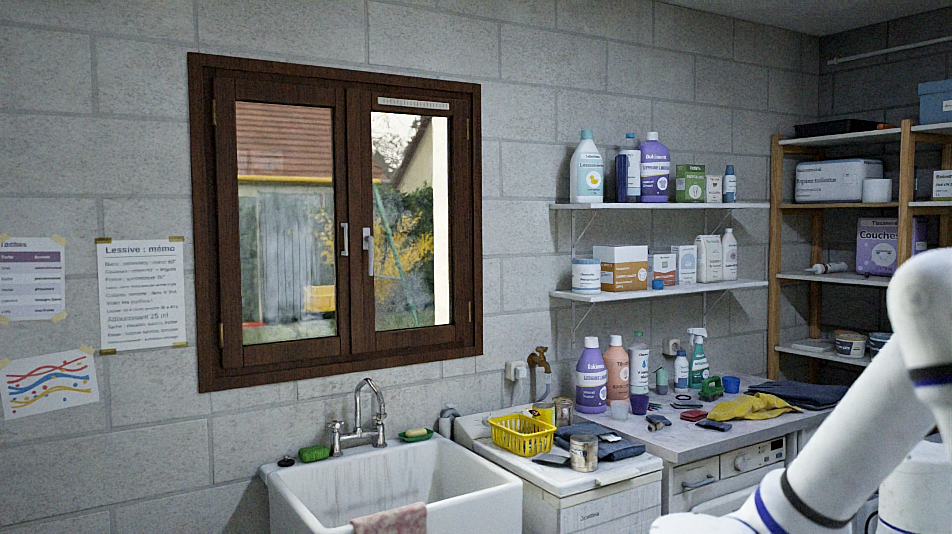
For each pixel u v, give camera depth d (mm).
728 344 3185
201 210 1933
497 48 2437
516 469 2044
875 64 3220
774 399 2445
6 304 1709
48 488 1777
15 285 1717
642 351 2631
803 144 3242
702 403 2603
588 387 2469
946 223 2945
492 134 2443
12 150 1702
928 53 3024
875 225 3094
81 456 1814
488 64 2421
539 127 2551
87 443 1820
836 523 1124
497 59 2440
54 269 1759
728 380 2735
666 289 2634
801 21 3160
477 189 2411
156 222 1882
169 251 1901
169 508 1935
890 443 1029
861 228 3150
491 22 2419
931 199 2822
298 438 2123
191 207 1928
